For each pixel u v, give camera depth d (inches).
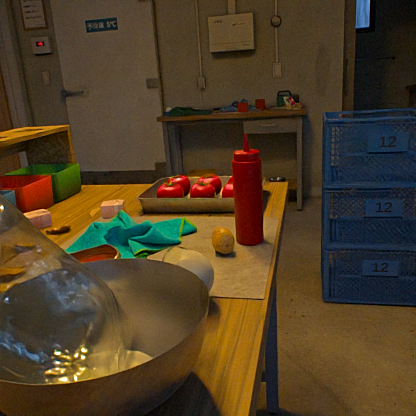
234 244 31.11
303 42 140.90
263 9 140.43
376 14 215.90
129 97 156.04
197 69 150.82
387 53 220.18
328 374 65.41
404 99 225.04
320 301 86.00
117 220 37.99
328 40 139.14
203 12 144.64
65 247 35.03
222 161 159.11
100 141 163.79
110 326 21.65
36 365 19.24
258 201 31.77
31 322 20.23
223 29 140.31
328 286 84.24
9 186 48.57
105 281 22.06
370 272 81.54
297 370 66.77
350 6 140.45
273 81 146.63
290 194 157.44
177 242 33.79
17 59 161.29
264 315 23.33
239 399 17.44
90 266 21.85
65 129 51.82
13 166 171.32
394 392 60.90
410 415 56.75
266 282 26.81
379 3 214.16
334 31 137.97
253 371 19.02
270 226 36.43
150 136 158.89
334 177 77.53
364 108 230.53
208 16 144.69
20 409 13.90
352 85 147.60
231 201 40.23
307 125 148.68
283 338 74.98
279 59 144.07
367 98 228.70
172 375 15.01
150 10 145.17
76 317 21.55
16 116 165.75
